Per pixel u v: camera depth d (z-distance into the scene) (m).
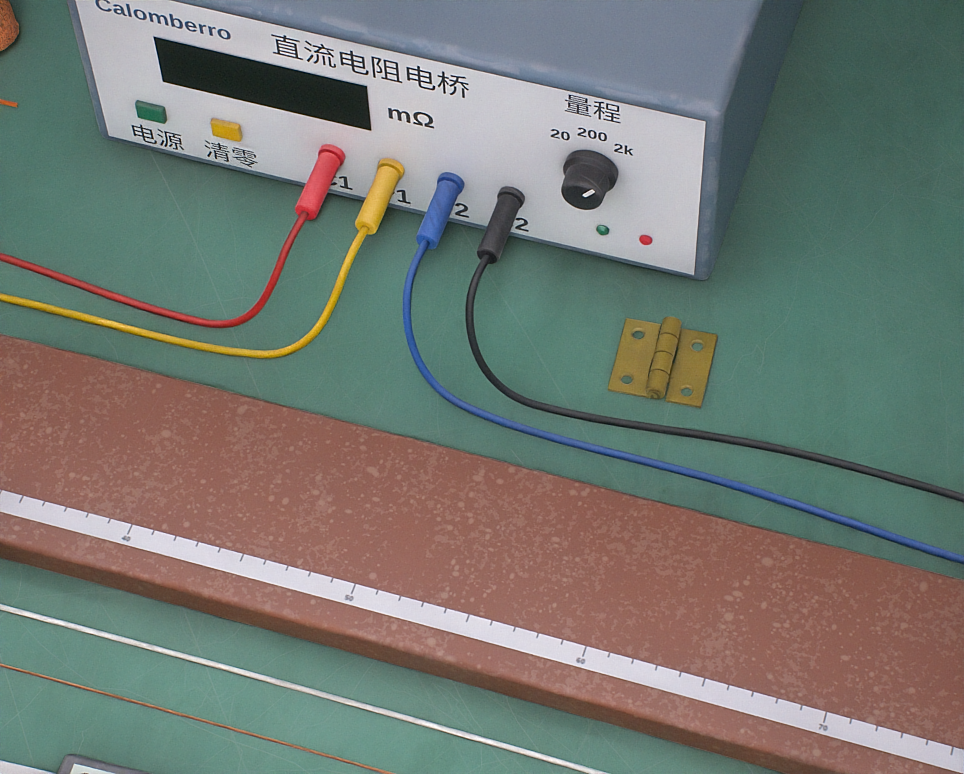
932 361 1.097
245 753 0.997
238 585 1.021
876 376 1.093
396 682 1.014
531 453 1.075
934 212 1.144
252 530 1.036
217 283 1.132
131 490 1.049
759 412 1.084
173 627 1.031
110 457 1.058
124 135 1.157
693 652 0.997
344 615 1.011
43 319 1.123
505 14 1.046
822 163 1.162
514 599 1.013
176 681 1.017
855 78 1.191
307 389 1.097
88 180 1.169
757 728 0.978
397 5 1.051
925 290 1.119
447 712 1.005
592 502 1.039
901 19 1.212
